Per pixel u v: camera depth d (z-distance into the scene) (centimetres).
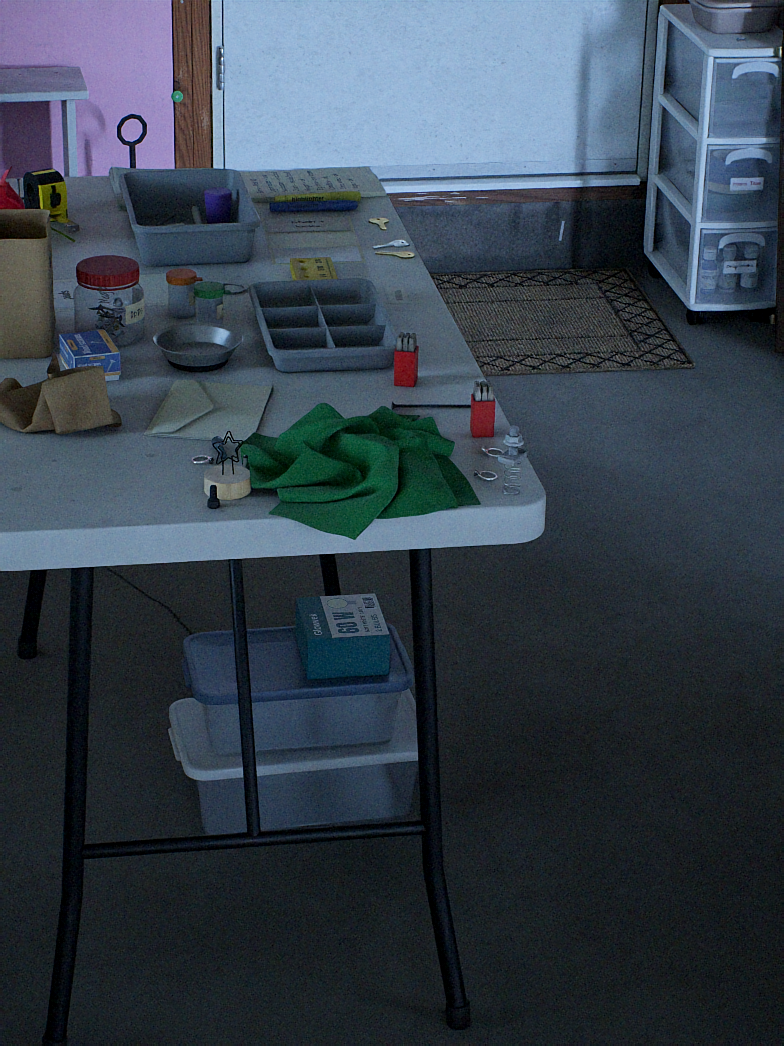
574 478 449.5
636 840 339.2
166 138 525.8
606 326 519.0
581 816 344.6
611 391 488.2
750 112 505.8
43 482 264.1
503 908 323.6
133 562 256.3
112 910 321.5
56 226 342.0
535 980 309.3
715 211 507.5
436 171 538.3
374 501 257.8
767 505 440.4
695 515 435.9
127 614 397.4
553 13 527.9
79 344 291.5
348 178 362.5
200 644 341.0
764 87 497.5
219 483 260.1
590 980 309.6
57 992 290.1
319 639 330.0
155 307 313.6
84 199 353.3
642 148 544.2
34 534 253.2
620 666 384.7
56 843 335.7
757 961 314.0
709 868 333.3
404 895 326.0
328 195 352.7
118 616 396.7
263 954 313.2
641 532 429.2
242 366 295.7
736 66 521.7
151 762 355.6
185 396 285.1
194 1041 296.7
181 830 339.3
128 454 271.3
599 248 552.6
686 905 325.1
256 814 289.6
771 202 515.1
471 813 344.7
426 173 538.1
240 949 314.1
